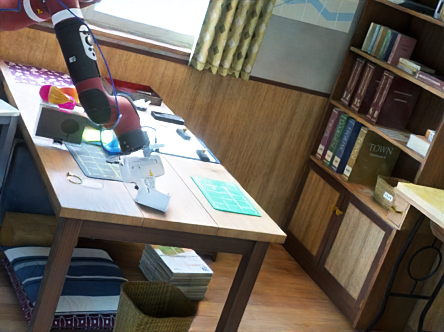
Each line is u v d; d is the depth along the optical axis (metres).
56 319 2.835
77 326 2.861
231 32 3.742
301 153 4.232
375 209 3.634
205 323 3.247
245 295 2.547
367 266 3.631
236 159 4.090
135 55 3.641
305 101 4.103
